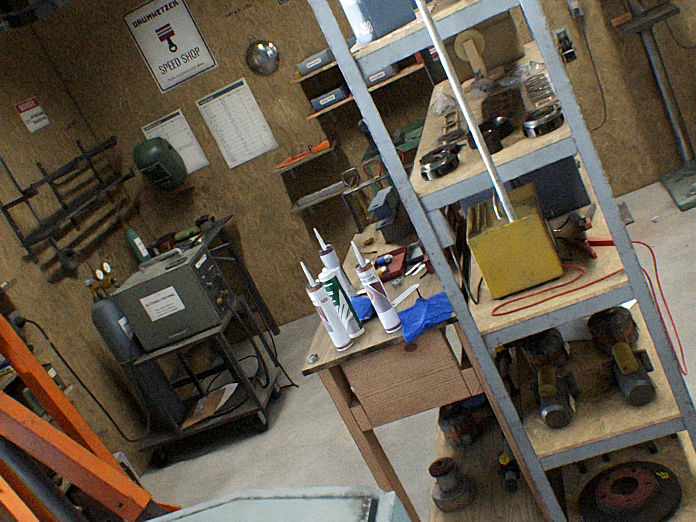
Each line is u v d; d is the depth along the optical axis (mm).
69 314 4464
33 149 4697
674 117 4568
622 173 4940
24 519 3234
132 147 5345
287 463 3910
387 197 3090
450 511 2756
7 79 4709
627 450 2692
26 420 3070
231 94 5106
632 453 2667
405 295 2575
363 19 1910
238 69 5043
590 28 4652
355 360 2410
